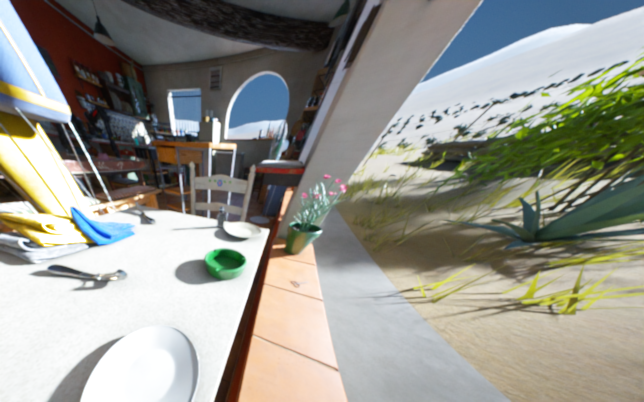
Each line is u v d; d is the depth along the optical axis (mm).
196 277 337
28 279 316
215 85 4434
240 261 364
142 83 5074
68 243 385
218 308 272
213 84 4494
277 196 2666
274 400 363
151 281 323
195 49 3991
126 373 185
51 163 961
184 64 4553
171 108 5282
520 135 2360
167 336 216
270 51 3899
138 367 190
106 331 233
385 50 589
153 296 290
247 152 4997
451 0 543
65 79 3686
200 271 355
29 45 745
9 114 830
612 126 2296
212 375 191
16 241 338
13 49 693
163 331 220
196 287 313
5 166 843
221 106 4654
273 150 2100
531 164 2209
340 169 750
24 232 357
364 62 606
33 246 359
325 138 713
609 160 2551
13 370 196
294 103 4116
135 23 3515
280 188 2578
